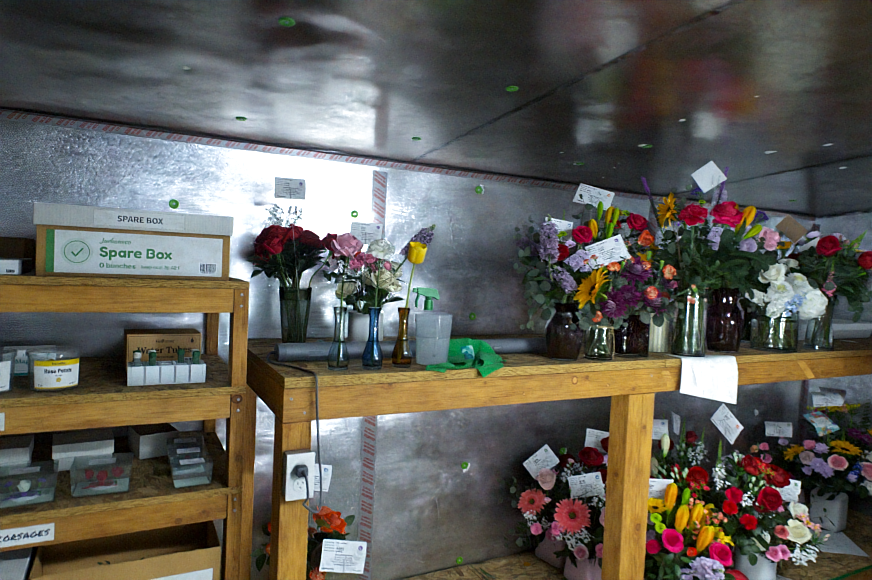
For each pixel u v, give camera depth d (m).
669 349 2.411
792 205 3.356
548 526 2.659
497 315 2.673
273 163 2.183
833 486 3.093
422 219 2.474
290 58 1.415
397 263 2.316
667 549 2.091
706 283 2.230
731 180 2.710
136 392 1.483
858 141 2.074
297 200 2.231
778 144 2.123
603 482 2.628
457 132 2.000
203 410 1.559
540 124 1.909
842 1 1.133
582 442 2.947
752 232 2.303
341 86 1.596
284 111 1.804
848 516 3.407
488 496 2.703
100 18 1.227
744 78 1.516
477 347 2.001
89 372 1.693
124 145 1.957
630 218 2.380
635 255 2.224
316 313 2.287
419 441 2.523
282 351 1.703
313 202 2.259
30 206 1.847
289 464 1.466
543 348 2.138
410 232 2.452
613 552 2.102
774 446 3.673
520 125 1.921
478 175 2.585
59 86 1.607
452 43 1.325
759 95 1.636
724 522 2.214
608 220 2.290
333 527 2.076
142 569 1.525
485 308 2.642
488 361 1.787
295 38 1.309
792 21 1.214
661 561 2.089
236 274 2.142
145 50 1.378
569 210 2.833
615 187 2.892
